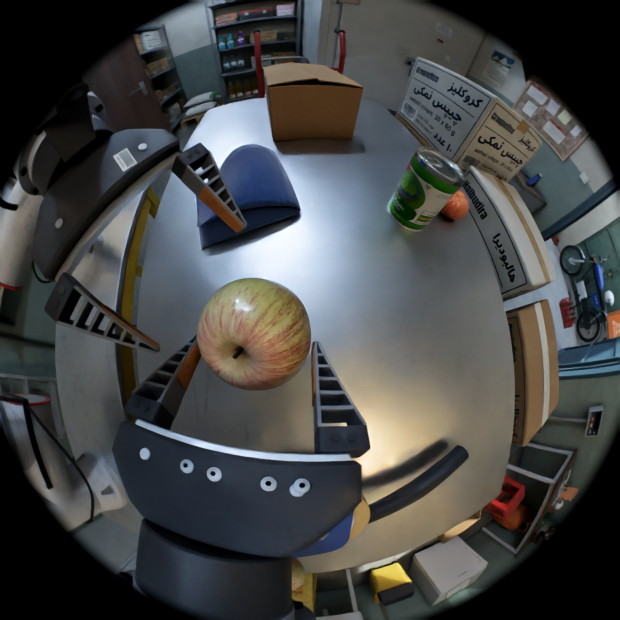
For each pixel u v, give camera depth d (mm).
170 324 209
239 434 185
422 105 300
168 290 219
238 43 709
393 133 336
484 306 235
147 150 62
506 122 140
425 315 226
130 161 56
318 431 78
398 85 975
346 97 210
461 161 308
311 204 257
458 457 152
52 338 546
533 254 234
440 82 188
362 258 240
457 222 271
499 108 116
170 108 1272
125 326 73
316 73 193
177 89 1150
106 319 231
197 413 186
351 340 215
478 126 190
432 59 529
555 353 236
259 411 193
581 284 1031
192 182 100
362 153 298
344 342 215
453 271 245
